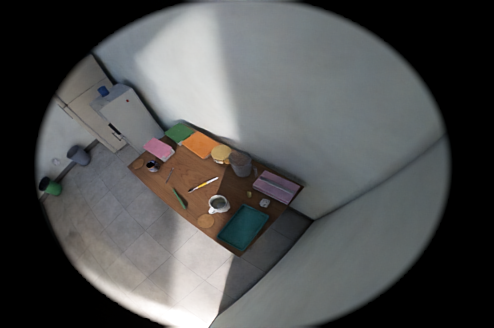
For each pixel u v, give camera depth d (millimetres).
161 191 1043
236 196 993
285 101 577
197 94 878
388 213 376
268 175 970
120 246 1528
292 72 453
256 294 887
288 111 611
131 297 1217
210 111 961
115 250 1502
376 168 551
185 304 1202
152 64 847
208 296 1249
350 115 457
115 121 1320
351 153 582
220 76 650
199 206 977
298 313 325
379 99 353
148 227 1638
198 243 1533
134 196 1836
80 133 2028
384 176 551
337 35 277
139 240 1564
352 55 301
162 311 1149
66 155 1904
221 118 958
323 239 770
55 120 1587
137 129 1564
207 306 1191
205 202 988
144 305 1175
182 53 632
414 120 322
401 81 273
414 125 332
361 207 618
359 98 391
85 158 2091
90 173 2071
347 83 377
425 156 340
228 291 1271
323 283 385
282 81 506
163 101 1254
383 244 295
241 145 1103
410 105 302
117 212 1742
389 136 417
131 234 1601
